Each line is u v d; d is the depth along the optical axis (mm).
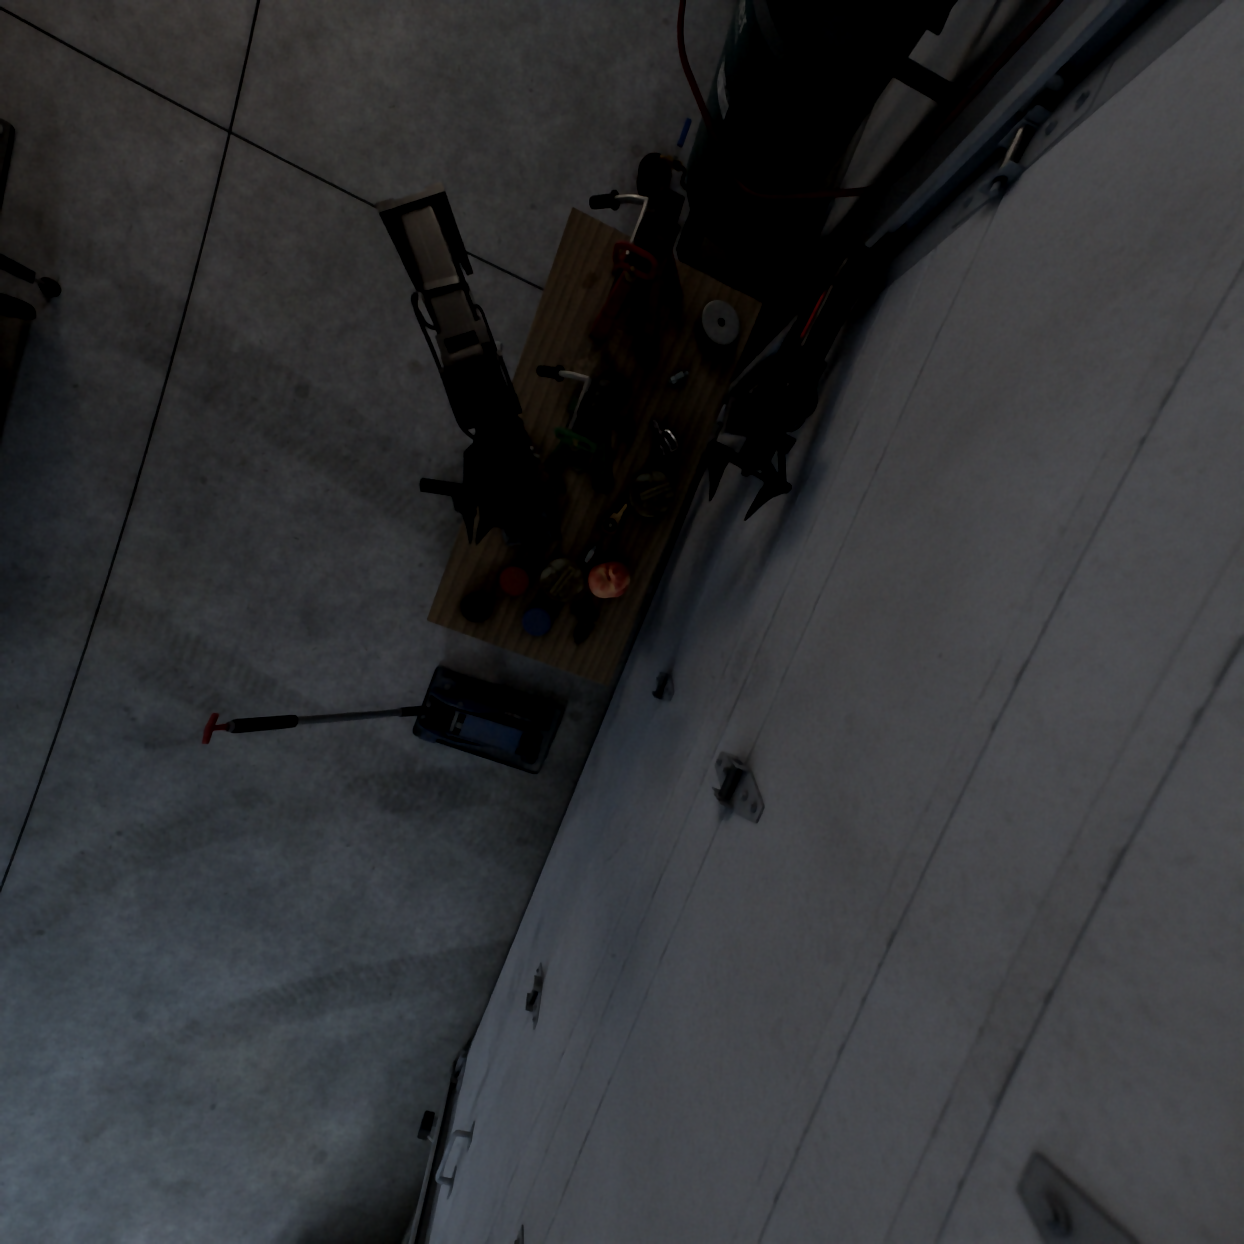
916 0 856
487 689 1826
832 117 1075
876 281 917
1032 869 326
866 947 419
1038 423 452
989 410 516
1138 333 398
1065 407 432
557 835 1860
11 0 1474
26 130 1510
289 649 1753
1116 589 340
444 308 571
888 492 629
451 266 582
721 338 1045
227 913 1861
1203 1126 235
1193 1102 239
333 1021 1952
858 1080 388
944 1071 335
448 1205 1424
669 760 1023
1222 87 422
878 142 1408
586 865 1336
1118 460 371
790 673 691
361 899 1897
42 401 1596
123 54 1504
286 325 1619
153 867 1816
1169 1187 239
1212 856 257
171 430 1633
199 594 1705
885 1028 382
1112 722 314
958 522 497
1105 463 379
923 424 613
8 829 1759
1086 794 313
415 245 590
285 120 1550
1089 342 436
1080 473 396
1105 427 392
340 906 1894
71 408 1604
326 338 1633
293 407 1651
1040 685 363
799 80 1008
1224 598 288
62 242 1548
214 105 1533
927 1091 341
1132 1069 259
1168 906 265
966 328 606
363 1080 1996
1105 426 392
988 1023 319
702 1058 575
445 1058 2014
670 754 1031
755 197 1187
